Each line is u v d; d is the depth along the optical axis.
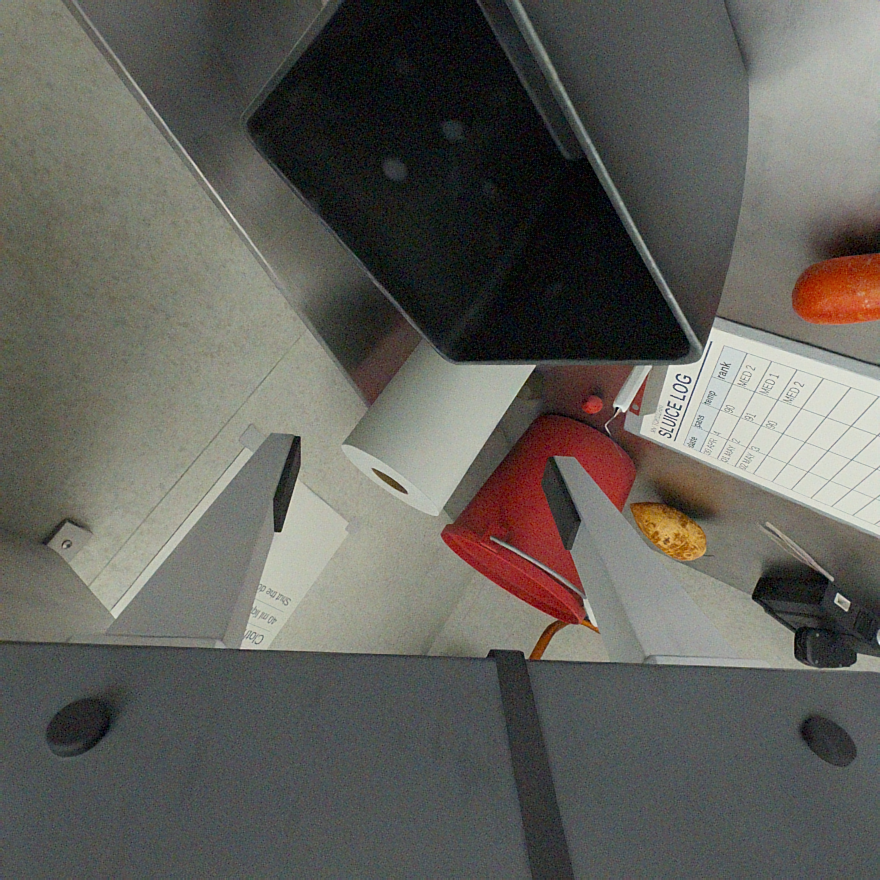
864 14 0.237
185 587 0.108
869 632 0.659
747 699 0.077
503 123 0.353
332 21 0.199
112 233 0.351
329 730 0.065
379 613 0.785
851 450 0.452
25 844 0.052
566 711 0.072
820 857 0.061
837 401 0.418
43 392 0.351
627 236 0.304
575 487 0.159
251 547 0.120
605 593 0.129
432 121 0.332
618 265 0.299
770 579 0.744
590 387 0.613
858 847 0.062
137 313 0.380
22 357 0.335
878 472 0.455
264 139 0.289
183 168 0.371
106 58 0.314
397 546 0.761
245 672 0.070
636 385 0.382
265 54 0.375
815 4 0.244
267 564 0.566
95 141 0.327
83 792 0.056
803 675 0.082
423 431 0.460
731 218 0.239
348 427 0.595
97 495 0.401
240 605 0.111
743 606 0.846
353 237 0.323
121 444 0.402
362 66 0.307
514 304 0.355
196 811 0.056
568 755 0.067
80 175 0.327
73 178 0.324
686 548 0.705
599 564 0.134
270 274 0.444
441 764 0.064
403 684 0.072
